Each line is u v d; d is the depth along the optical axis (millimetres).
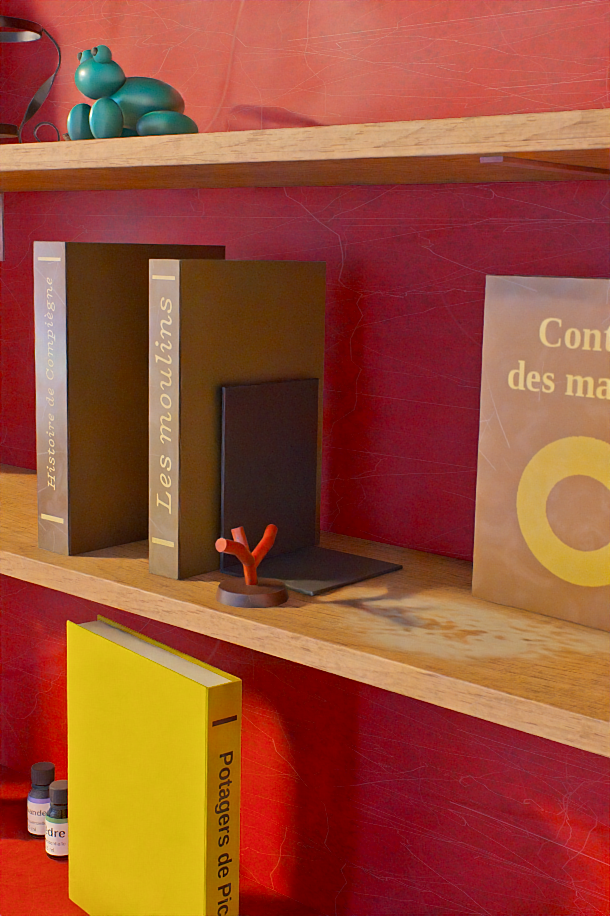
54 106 1172
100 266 898
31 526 1003
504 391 789
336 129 678
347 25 942
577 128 586
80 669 1023
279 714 1068
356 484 985
